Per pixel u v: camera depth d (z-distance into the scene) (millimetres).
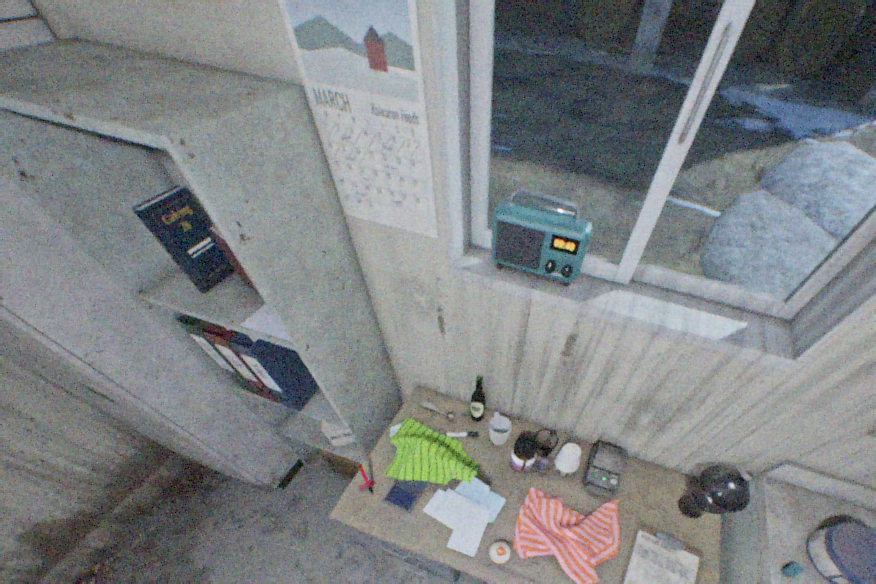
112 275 856
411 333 1093
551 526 1016
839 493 988
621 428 1117
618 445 1202
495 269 834
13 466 1260
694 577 1008
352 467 1709
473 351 1059
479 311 917
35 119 673
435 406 1273
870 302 589
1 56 603
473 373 1152
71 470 1423
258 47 597
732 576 1019
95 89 547
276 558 1677
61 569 1507
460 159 687
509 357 1025
